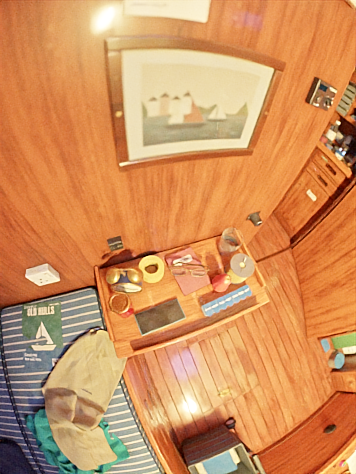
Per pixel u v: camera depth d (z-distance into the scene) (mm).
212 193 499
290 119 336
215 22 142
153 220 514
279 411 874
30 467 227
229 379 1028
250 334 1198
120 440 413
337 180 1002
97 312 675
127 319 552
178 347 1134
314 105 286
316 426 652
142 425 484
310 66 210
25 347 544
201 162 390
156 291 607
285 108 306
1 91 128
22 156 226
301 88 261
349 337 955
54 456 291
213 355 1116
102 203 393
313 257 1264
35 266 485
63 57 136
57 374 509
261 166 461
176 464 505
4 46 80
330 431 510
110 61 158
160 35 144
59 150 252
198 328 554
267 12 120
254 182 516
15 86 135
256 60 193
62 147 250
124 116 235
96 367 559
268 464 526
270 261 1514
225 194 522
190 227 615
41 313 634
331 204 1114
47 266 490
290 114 322
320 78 235
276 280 1425
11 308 622
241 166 439
